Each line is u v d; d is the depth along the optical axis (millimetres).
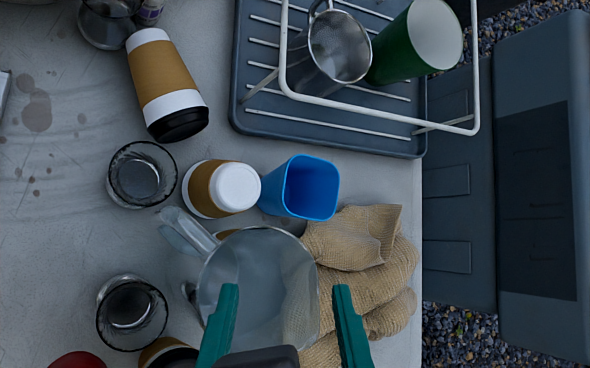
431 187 862
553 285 608
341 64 536
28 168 385
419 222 604
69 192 399
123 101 430
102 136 418
